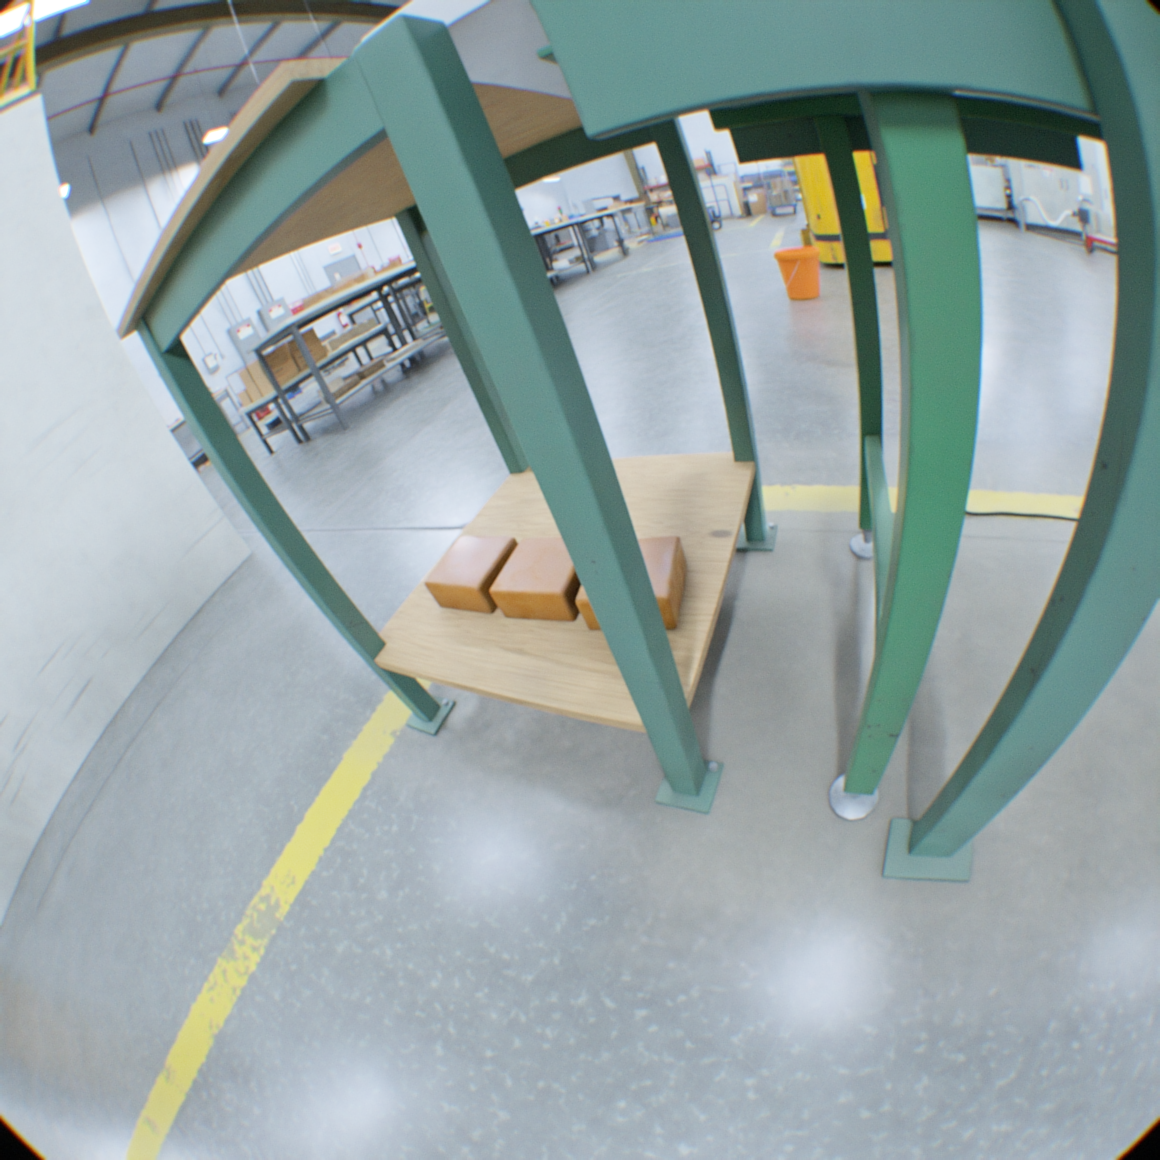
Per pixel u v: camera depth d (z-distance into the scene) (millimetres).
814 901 453
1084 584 158
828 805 540
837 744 599
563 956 493
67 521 1159
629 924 507
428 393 2984
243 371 3097
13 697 906
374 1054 402
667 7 100
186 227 248
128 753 1106
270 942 564
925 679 611
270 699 1084
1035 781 419
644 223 15781
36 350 904
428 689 945
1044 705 211
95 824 877
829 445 1142
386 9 4379
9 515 916
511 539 774
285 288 7423
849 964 375
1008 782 275
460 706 885
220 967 521
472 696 895
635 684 456
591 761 717
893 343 1526
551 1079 358
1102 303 1401
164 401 5788
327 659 1134
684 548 717
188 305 334
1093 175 2275
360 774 822
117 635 1370
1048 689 203
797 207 9461
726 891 503
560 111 420
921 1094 201
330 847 706
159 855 752
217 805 844
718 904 494
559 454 298
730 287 2883
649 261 5235
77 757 1135
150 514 1499
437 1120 316
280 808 801
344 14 3784
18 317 779
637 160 13955
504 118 387
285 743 943
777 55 103
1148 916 174
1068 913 268
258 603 1530
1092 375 981
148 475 1474
